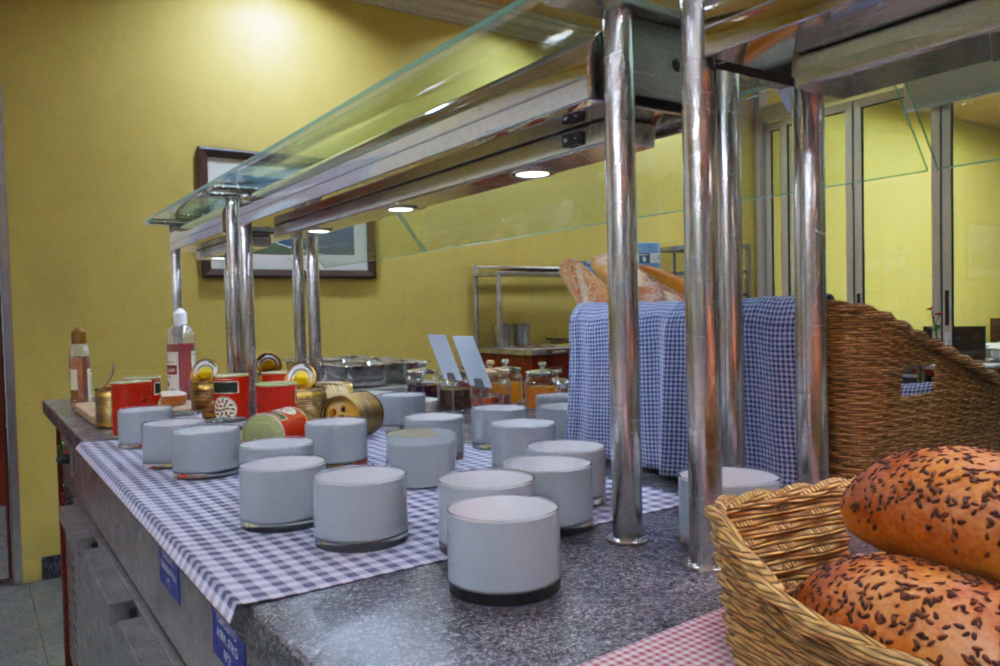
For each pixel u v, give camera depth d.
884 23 0.585
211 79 3.710
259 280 3.848
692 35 0.669
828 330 0.870
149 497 1.007
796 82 0.653
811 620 0.423
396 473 0.829
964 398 0.977
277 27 3.886
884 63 0.593
